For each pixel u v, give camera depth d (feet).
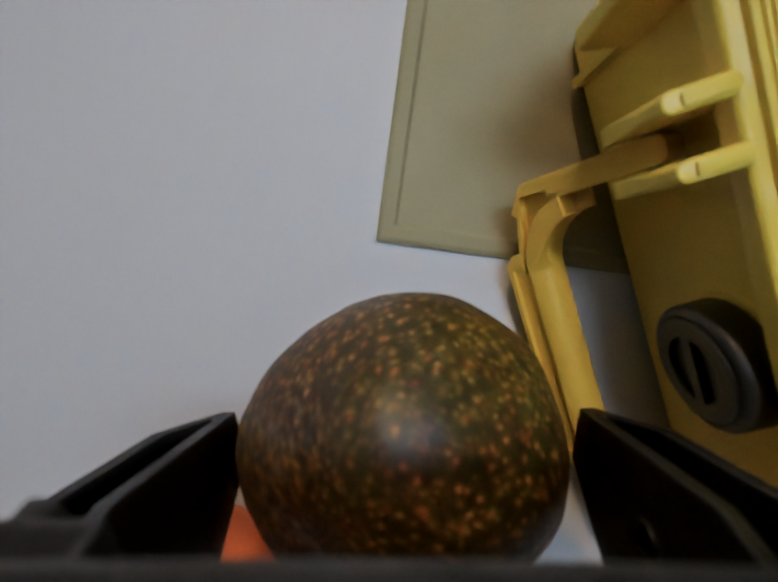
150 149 0.472
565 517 0.503
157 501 0.214
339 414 0.226
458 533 0.211
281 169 0.468
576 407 0.428
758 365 0.281
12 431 0.522
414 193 0.459
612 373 0.479
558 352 0.423
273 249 0.479
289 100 0.458
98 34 0.459
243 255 0.482
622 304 0.469
